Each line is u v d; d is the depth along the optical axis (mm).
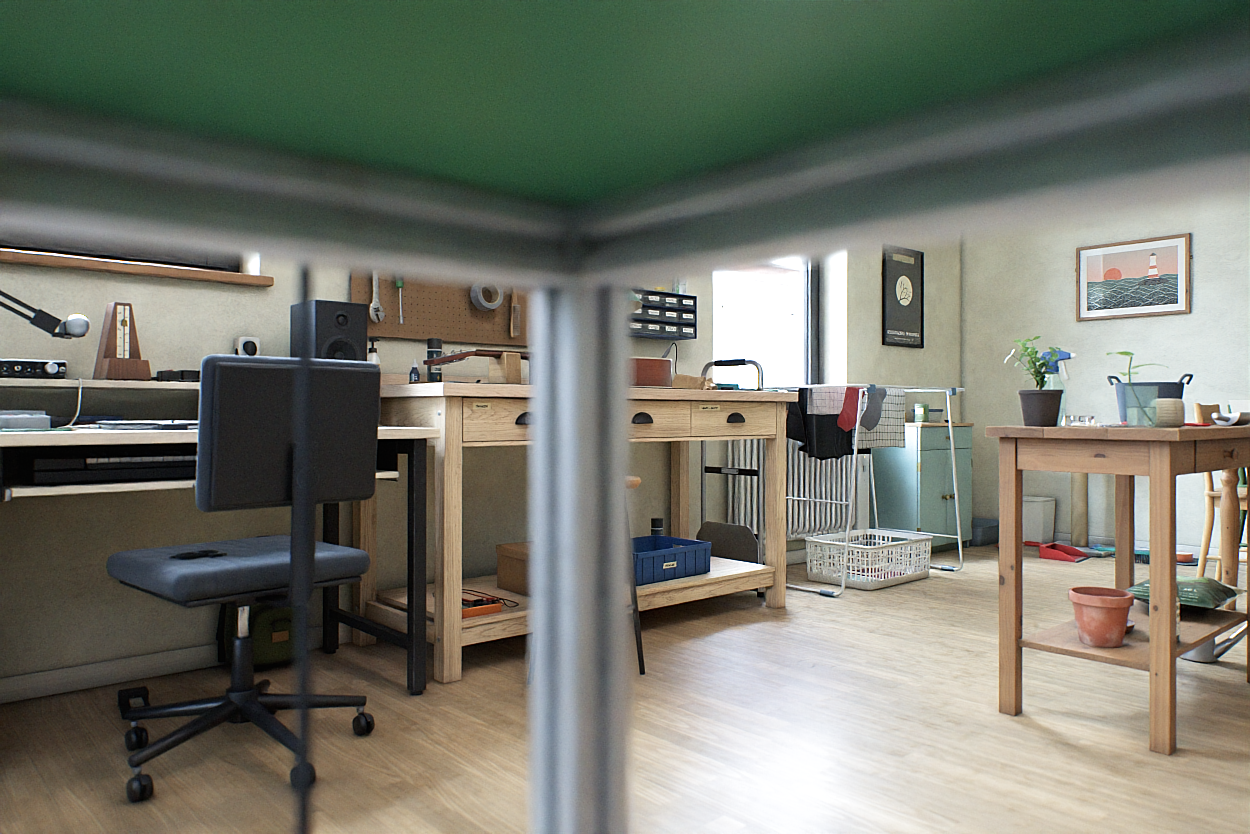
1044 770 1994
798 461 4714
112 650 2618
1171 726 2083
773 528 3658
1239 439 2455
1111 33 235
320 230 350
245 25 231
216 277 2765
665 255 386
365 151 343
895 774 1971
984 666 2816
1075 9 221
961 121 285
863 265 5179
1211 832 1698
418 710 2389
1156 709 2099
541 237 431
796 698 2496
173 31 235
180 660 2730
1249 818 1757
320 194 353
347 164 358
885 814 1774
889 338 5342
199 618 2778
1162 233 5038
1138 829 1711
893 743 2157
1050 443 2290
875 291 5261
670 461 4138
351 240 358
